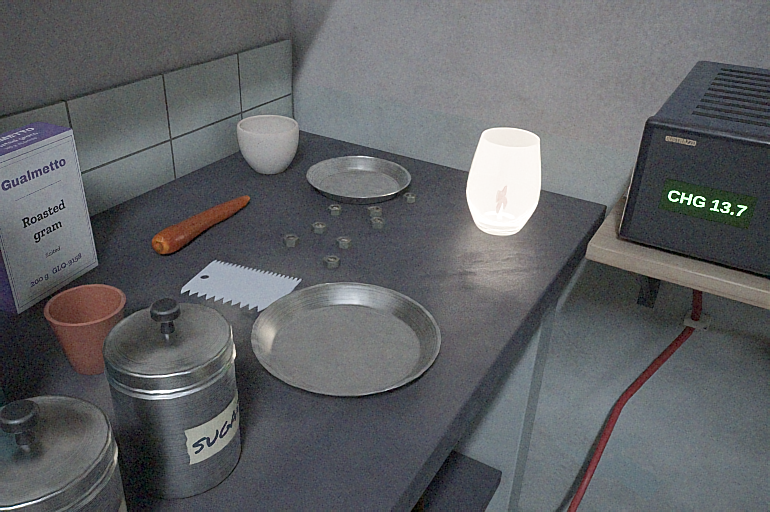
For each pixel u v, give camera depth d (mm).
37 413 378
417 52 1050
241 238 849
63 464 373
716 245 633
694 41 858
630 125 937
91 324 580
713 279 633
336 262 791
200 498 504
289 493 511
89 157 856
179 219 887
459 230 891
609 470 1191
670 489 1145
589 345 1109
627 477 1179
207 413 475
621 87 923
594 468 1100
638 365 1080
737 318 972
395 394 610
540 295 762
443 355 661
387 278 780
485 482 1150
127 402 461
